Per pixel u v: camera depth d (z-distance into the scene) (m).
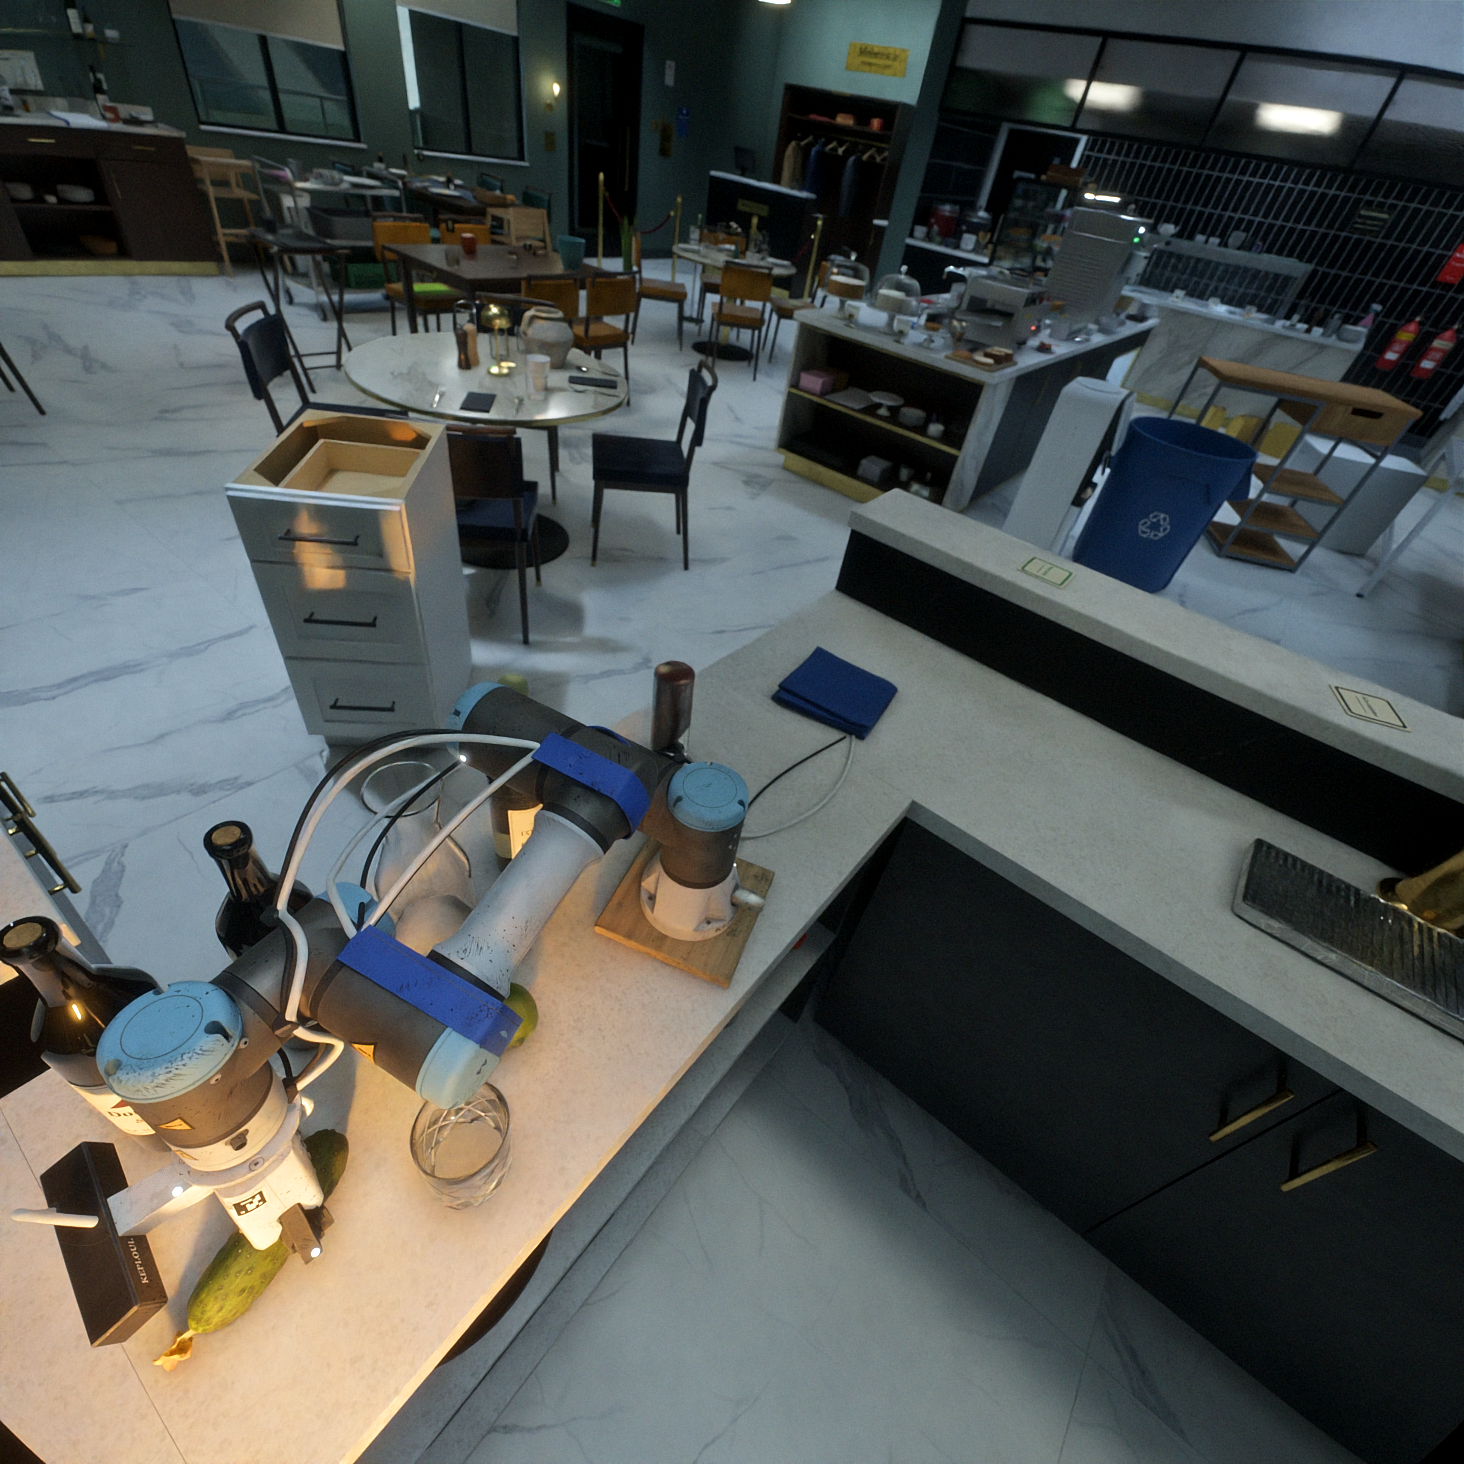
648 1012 0.789
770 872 0.943
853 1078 1.656
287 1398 0.526
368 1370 0.543
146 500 3.122
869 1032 1.520
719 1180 1.454
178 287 5.515
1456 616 4.311
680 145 9.365
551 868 0.508
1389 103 5.696
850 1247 1.400
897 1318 1.327
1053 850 1.074
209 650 2.449
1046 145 8.596
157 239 5.522
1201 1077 1.040
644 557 3.413
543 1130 0.683
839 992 1.523
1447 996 0.935
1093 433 3.276
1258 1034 0.925
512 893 0.493
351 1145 0.651
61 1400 0.505
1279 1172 1.031
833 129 9.839
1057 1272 1.422
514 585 3.055
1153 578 3.852
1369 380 7.706
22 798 1.495
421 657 1.914
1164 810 1.183
